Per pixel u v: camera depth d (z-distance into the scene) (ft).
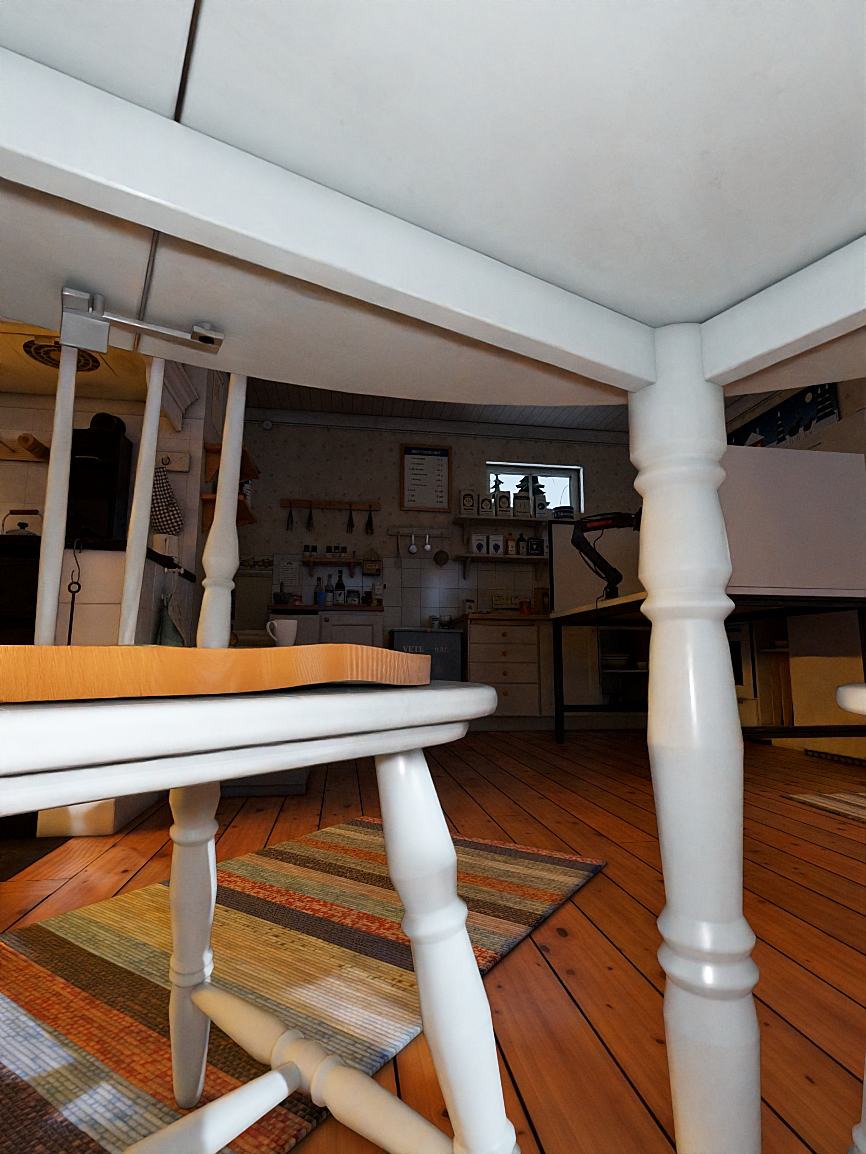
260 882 4.065
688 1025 1.296
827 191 1.074
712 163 1.014
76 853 4.735
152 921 3.446
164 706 0.688
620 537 12.308
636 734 12.888
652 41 0.816
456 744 11.208
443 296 1.165
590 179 1.049
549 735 12.664
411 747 1.070
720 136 0.962
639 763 9.114
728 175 1.039
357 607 13.628
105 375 7.363
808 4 0.770
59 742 0.589
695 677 1.374
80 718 0.610
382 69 0.855
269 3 0.770
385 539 15.360
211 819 1.910
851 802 6.479
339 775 8.069
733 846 1.329
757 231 1.173
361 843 4.953
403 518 15.513
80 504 7.304
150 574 6.086
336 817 5.865
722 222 1.150
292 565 14.864
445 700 1.069
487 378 1.780
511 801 6.569
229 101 0.905
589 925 3.455
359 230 1.084
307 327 1.513
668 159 1.007
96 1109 1.994
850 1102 2.063
